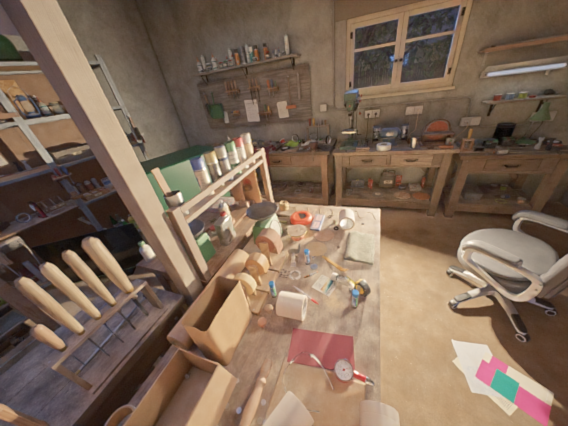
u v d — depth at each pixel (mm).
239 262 1116
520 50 2038
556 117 2197
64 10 2434
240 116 3341
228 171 1244
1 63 1886
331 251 1206
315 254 1201
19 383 795
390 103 2614
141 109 3265
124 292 841
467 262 1443
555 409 1135
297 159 2826
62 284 653
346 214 1319
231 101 3259
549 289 1137
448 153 2240
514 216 1588
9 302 1676
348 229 1334
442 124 2288
